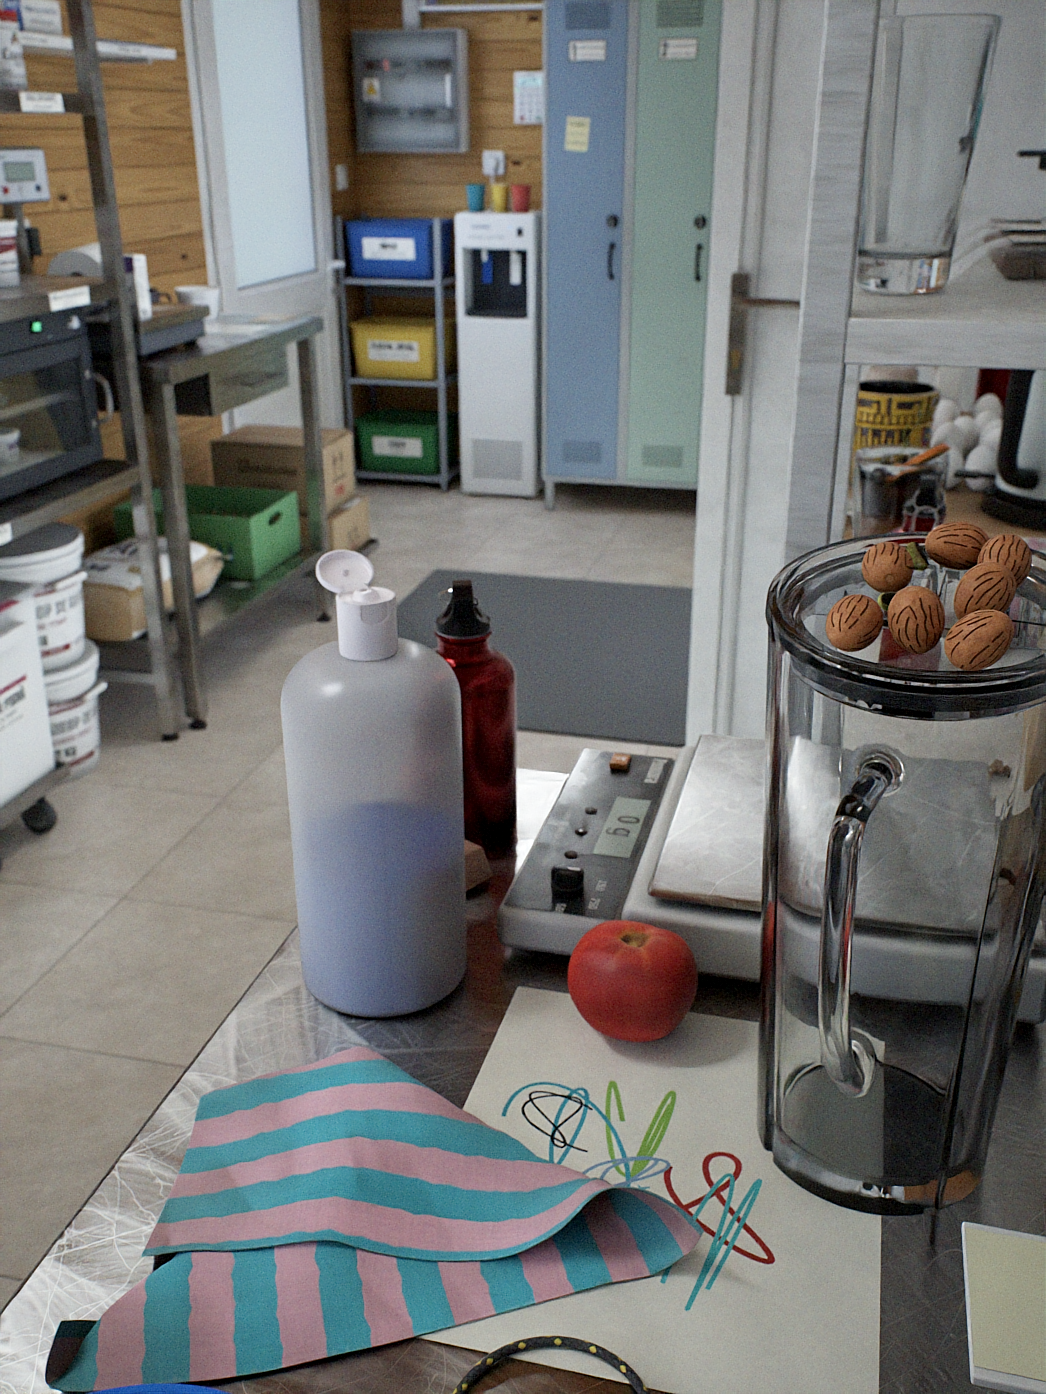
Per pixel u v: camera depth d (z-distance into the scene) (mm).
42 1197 1830
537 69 4949
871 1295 539
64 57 3389
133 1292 525
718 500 2502
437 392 5504
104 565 3245
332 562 685
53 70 3351
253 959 2342
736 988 729
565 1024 699
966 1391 500
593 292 4728
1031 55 2170
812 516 880
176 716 3172
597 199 4608
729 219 2312
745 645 2627
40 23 3025
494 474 5226
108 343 2937
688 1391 499
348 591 663
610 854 793
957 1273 550
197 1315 518
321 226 4922
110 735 3209
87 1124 1960
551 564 4462
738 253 2331
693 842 763
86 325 2921
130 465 2906
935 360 826
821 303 829
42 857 2674
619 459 4931
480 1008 713
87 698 2921
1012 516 1569
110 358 2973
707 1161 607
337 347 5165
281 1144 602
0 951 2371
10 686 2569
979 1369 438
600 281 4708
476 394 5123
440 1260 552
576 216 4646
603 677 3521
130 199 3727
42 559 2762
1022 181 2240
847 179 800
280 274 4683
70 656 2903
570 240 4681
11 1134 1943
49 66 3334
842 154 795
